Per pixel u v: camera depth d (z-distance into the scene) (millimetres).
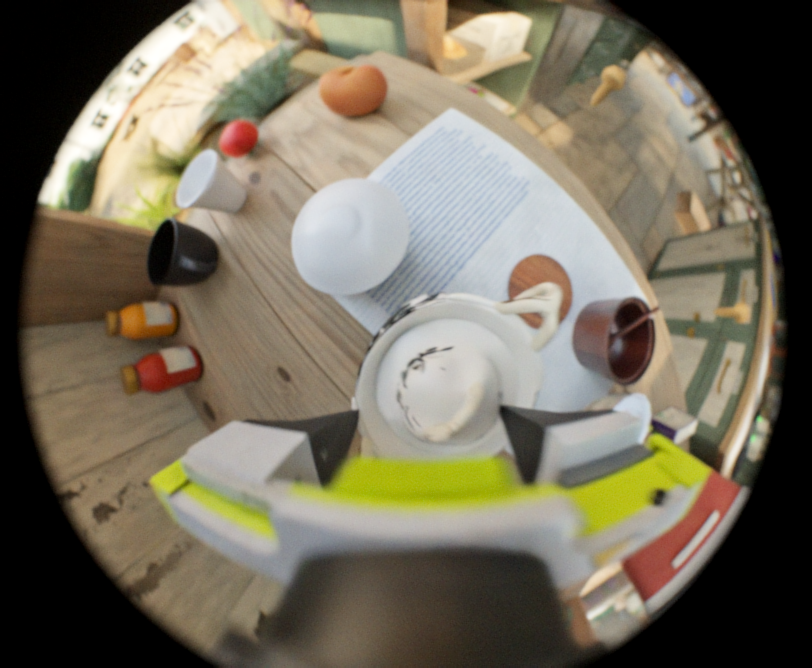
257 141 236
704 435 192
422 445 141
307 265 184
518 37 333
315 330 265
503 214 237
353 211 166
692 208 601
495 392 117
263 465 53
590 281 231
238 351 279
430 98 231
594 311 203
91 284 129
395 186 245
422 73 227
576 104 833
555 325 102
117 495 77
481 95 781
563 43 305
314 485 71
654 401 227
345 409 269
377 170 246
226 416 290
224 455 54
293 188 257
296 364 271
